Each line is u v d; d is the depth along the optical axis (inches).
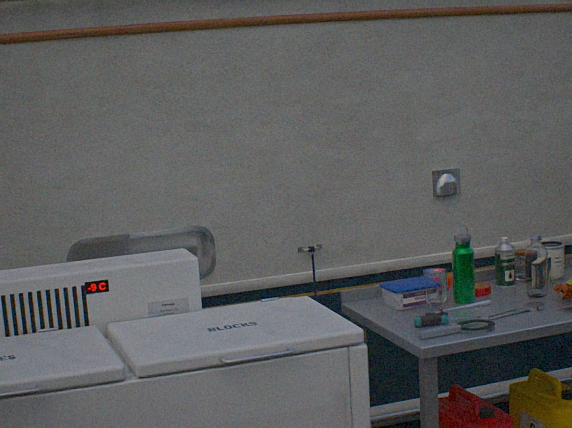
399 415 158.41
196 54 142.69
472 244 160.44
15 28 134.34
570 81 162.49
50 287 117.03
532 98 160.60
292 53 147.10
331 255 153.04
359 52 150.33
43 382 100.80
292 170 149.38
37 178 137.88
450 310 129.93
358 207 153.43
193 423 106.62
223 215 146.95
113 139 140.53
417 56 153.36
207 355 106.00
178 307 122.21
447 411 131.95
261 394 108.63
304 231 151.18
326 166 150.97
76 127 138.70
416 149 155.25
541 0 158.96
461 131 157.30
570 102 162.97
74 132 138.70
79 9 136.73
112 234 142.18
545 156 162.71
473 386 163.93
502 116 159.27
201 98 143.73
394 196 155.07
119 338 112.83
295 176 149.64
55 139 137.99
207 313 120.95
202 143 144.61
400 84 153.05
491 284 141.28
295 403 110.02
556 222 164.96
